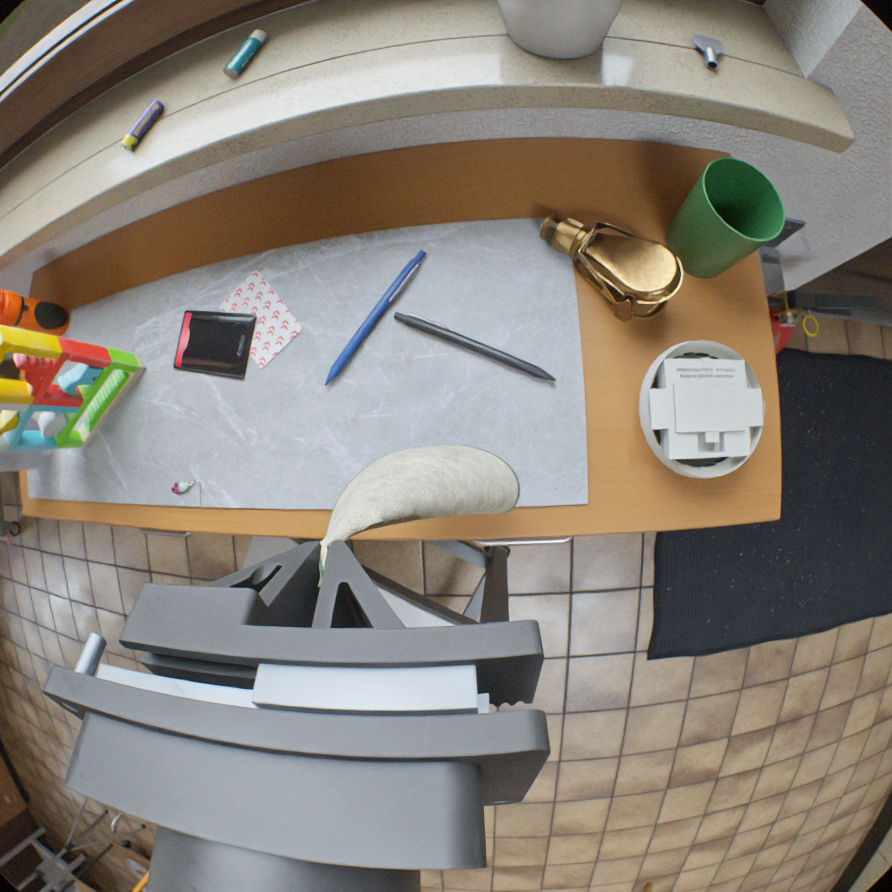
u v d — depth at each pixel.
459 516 0.358
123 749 0.055
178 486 0.387
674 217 0.308
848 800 0.965
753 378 0.291
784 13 0.165
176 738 0.059
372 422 0.363
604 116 0.304
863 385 0.996
